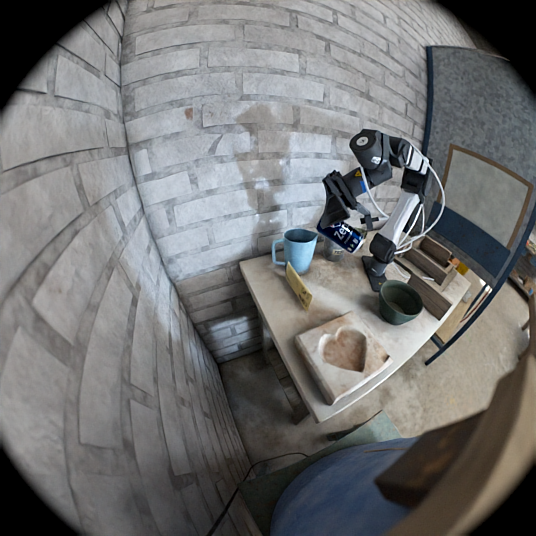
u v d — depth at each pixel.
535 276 1.014
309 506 0.118
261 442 0.757
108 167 0.226
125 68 0.154
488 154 0.322
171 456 0.182
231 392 0.980
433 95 0.407
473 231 0.540
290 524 0.098
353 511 0.065
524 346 0.705
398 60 0.303
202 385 0.578
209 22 0.144
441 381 0.866
